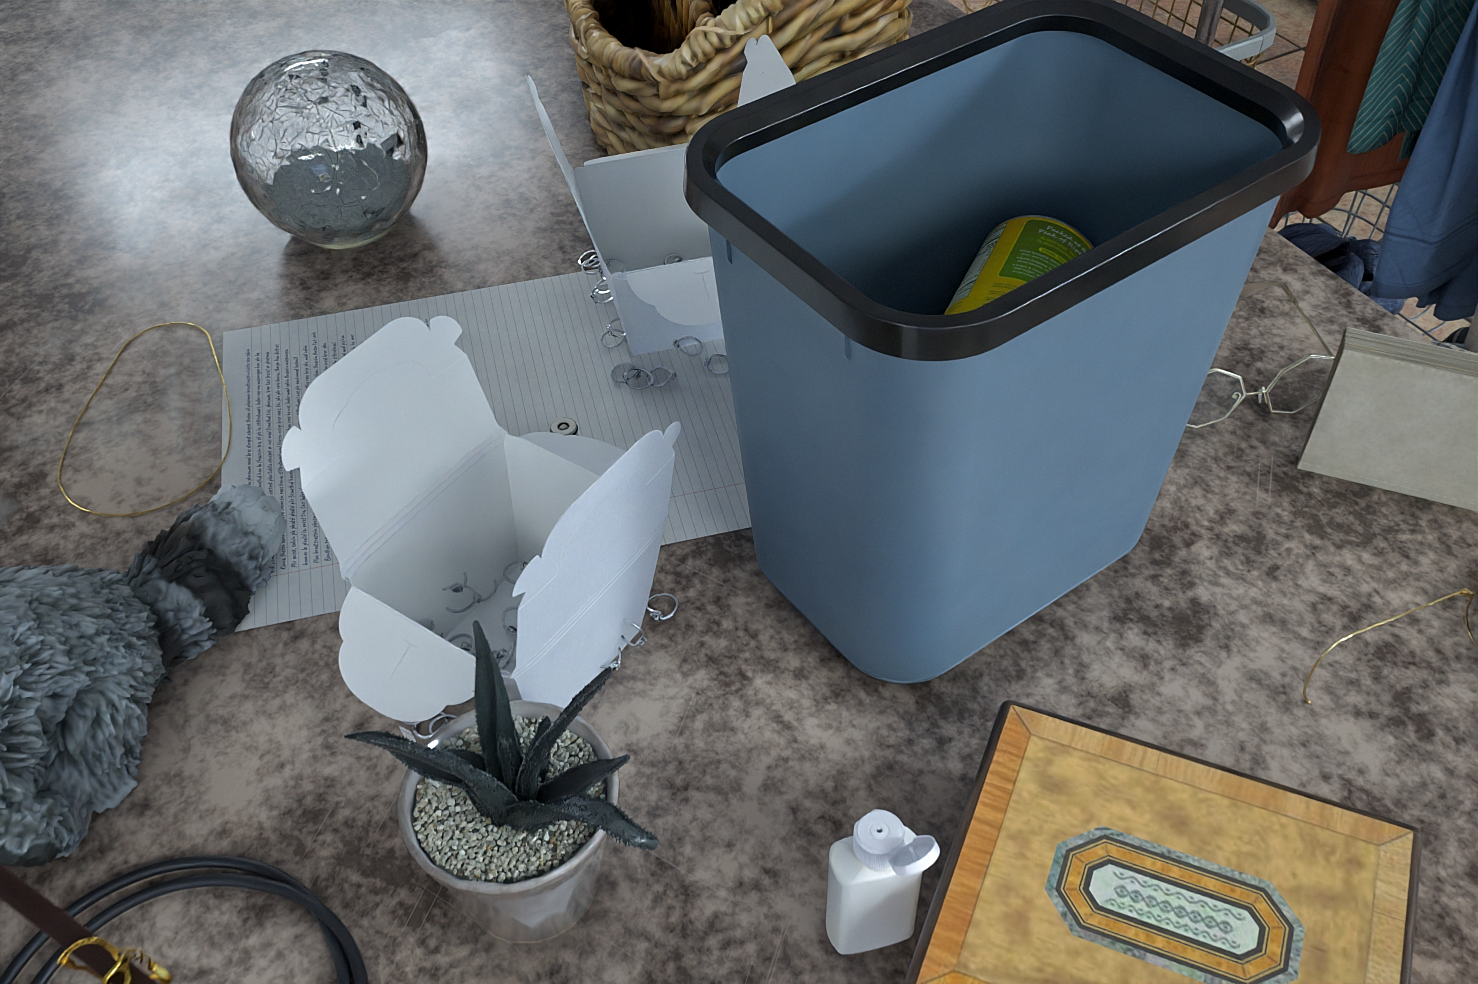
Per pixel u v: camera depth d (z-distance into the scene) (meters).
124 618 0.748
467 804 0.650
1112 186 0.785
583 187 1.018
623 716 0.783
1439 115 1.018
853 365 0.605
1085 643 0.812
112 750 0.741
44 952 0.691
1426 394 0.830
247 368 1.002
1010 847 0.635
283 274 1.081
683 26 1.086
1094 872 0.625
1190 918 0.609
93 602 0.738
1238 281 0.697
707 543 0.874
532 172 1.174
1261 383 0.968
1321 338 0.953
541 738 0.609
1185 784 0.656
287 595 0.850
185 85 1.289
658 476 0.712
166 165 1.194
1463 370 0.814
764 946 0.685
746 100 0.990
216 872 0.720
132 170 1.190
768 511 0.776
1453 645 0.806
